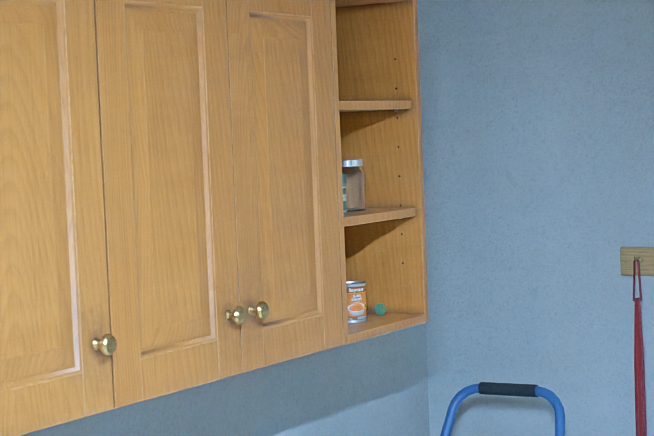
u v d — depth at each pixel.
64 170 2.297
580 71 3.724
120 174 2.400
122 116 2.405
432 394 4.004
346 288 3.197
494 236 3.877
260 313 2.690
